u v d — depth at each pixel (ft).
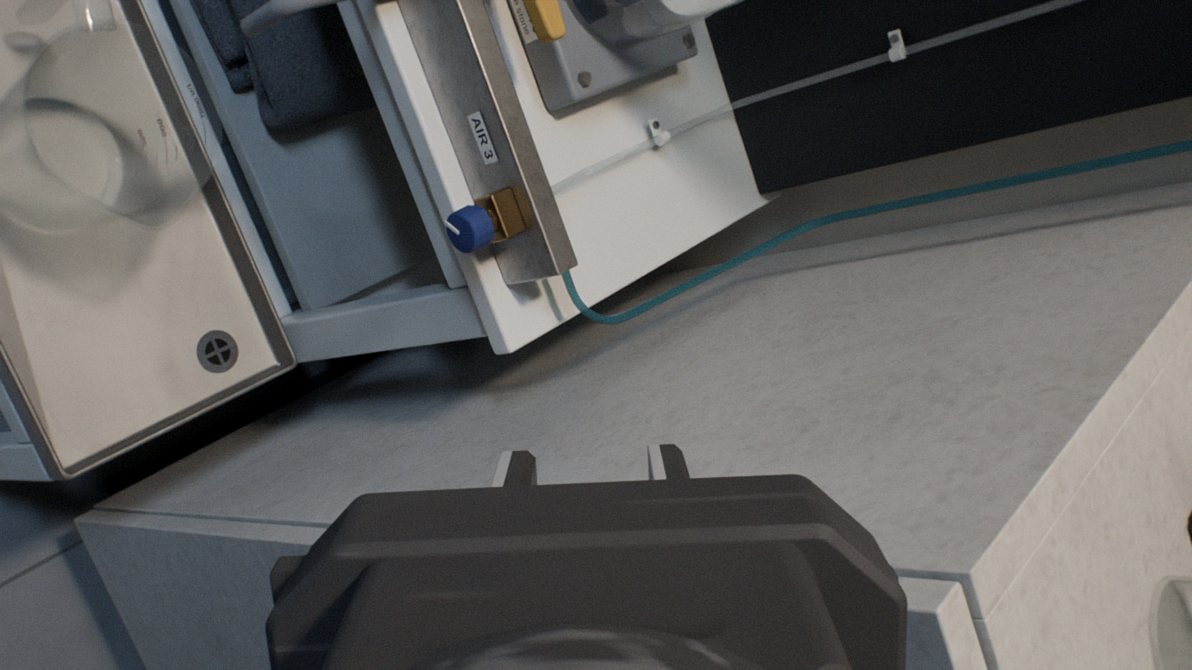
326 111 2.936
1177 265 1.804
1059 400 1.468
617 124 2.463
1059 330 1.712
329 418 3.029
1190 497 1.619
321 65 2.860
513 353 2.985
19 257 2.444
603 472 1.822
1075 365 1.560
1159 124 2.263
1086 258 2.008
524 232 2.085
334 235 3.029
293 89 2.808
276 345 2.832
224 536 2.311
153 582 2.744
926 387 1.678
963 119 2.379
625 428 2.005
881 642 0.653
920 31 2.364
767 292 2.619
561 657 0.423
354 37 2.174
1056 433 1.378
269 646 0.663
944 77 2.370
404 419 2.698
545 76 2.268
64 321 2.499
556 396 2.393
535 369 2.710
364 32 2.147
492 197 2.021
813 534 0.635
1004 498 1.267
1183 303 1.676
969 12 2.280
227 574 2.385
